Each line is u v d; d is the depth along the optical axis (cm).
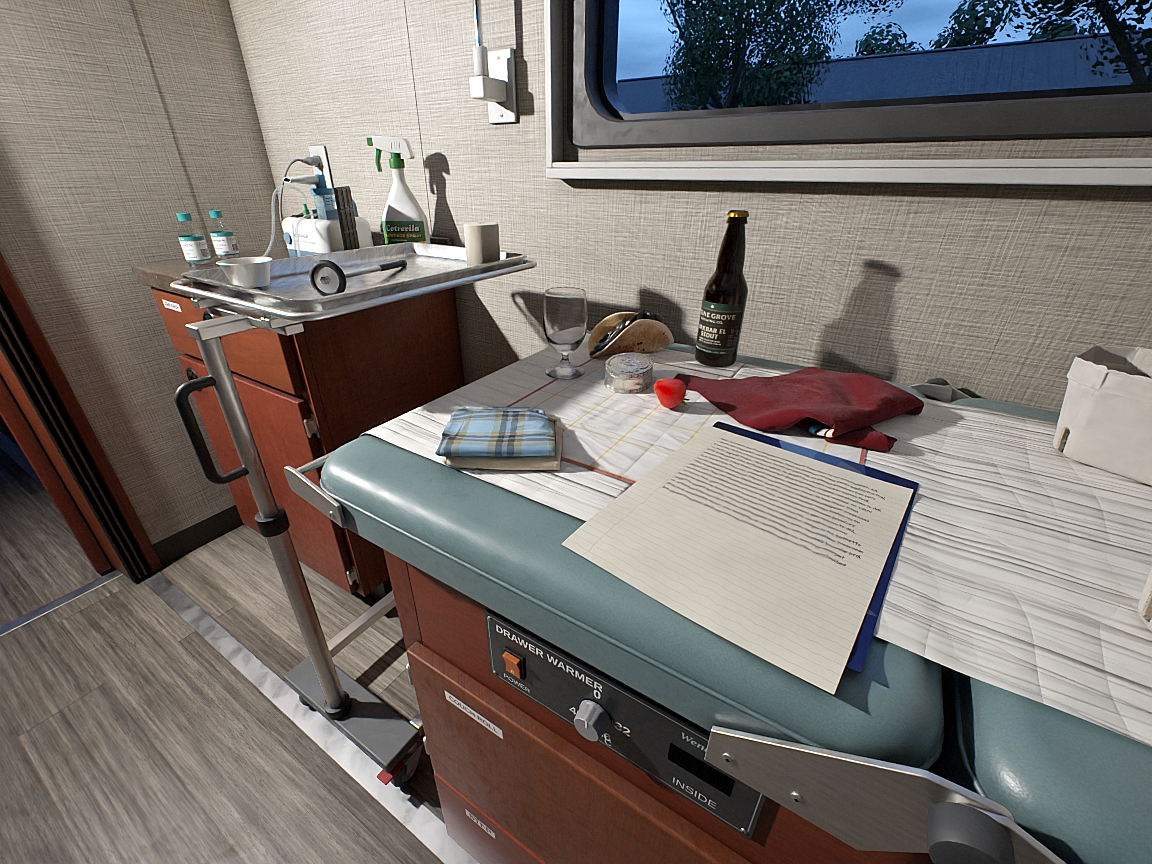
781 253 82.6
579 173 91.6
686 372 76.4
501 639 53.0
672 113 85.8
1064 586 37.2
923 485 49.4
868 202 73.6
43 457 129.0
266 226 150.9
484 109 101.7
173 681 116.9
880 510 45.3
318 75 122.7
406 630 66.9
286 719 108.9
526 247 109.6
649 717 44.1
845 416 56.0
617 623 36.2
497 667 56.0
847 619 34.2
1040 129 60.8
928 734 28.8
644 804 49.1
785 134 75.0
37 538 162.1
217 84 131.8
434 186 116.8
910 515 44.9
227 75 133.1
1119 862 23.4
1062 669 31.0
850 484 48.9
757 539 41.6
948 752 31.9
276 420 109.1
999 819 24.2
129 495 138.9
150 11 117.4
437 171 114.6
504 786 64.8
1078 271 64.6
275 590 142.4
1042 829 25.2
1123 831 23.9
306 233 111.8
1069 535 42.5
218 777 98.4
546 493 47.8
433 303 121.4
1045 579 37.8
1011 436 58.4
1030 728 28.1
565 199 99.9
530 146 99.5
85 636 128.1
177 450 146.2
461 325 130.5
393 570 61.6
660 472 50.6
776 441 56.8
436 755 74.4
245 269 69.9
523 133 99.2
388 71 110.9
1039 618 34.5
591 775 51.5
